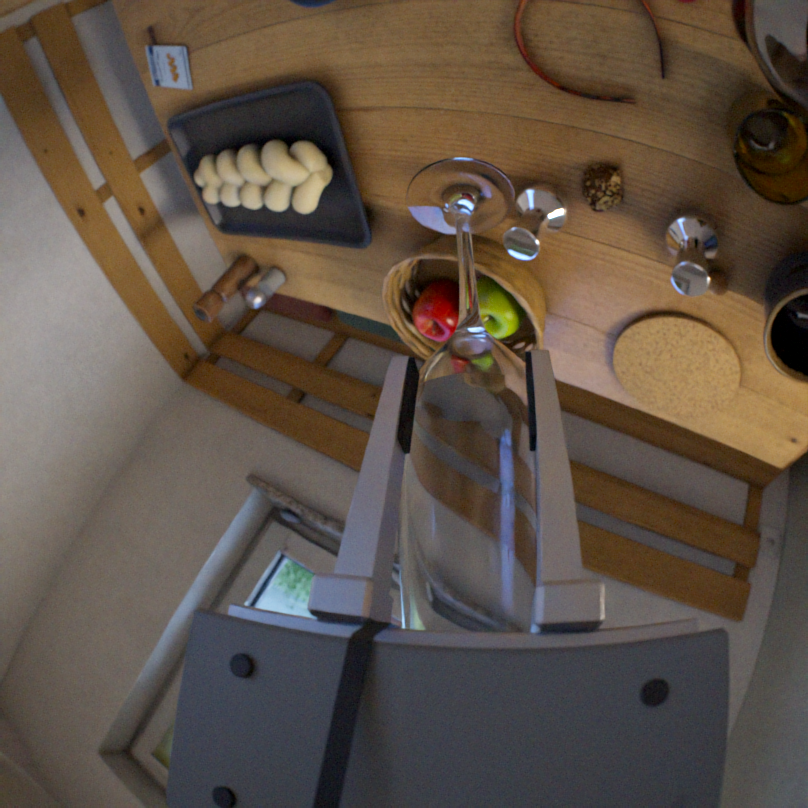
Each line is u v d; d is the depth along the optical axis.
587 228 0.422
